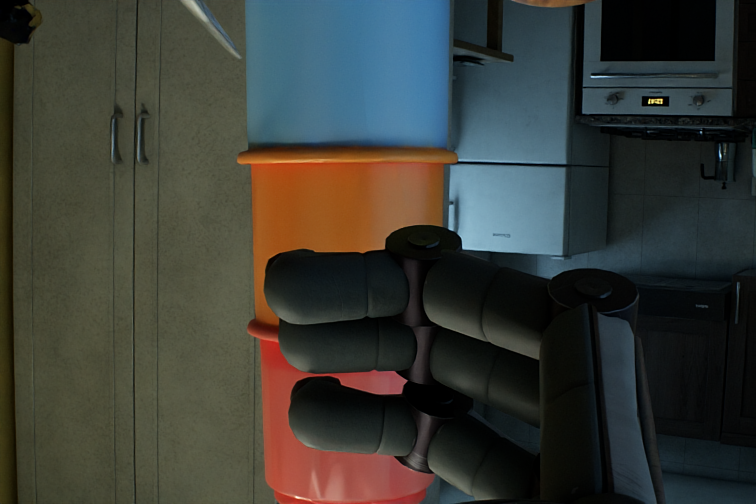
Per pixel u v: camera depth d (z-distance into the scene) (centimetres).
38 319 250.6
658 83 414.8
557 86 433.8
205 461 229.8
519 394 19.5
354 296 19.2
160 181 230.2
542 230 441.4
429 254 19.2
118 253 237.2
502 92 445.3
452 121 456.9
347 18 38.7
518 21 439.6
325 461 40.7
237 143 220.1
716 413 441.5
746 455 468.7
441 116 41.3
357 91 38.9
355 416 20.7
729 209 465.3
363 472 40.7
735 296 434.7
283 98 39.6
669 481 471.5
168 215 229.8
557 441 14.6
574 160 442.0
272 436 42.2
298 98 39.3
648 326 453.1
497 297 18.3
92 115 238.2
